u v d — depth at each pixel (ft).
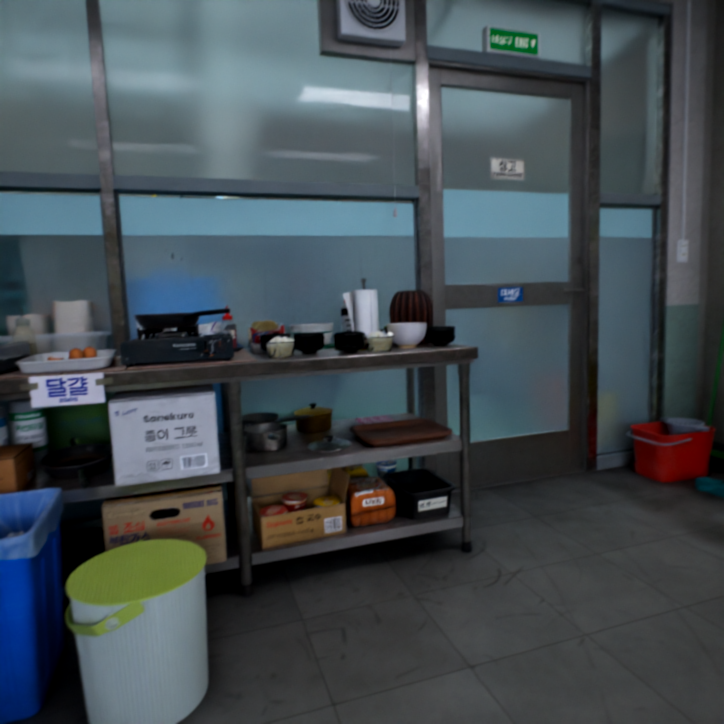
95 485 5.656
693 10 9.919
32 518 5.343
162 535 5.797
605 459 10.306
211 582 6.604
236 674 4.934
